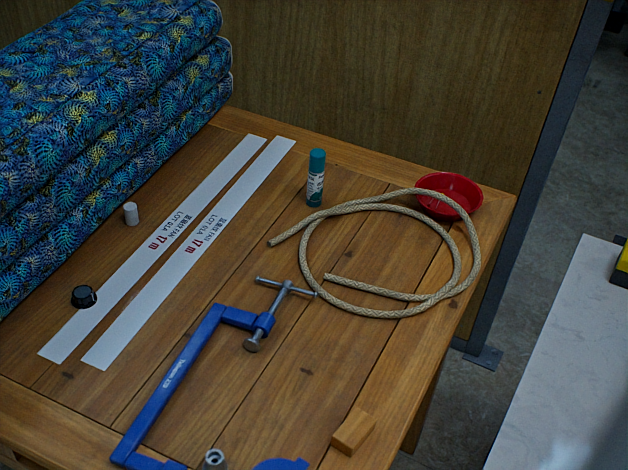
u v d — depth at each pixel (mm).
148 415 922
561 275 2241
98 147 1097
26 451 906
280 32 1645
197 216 1204
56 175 1043
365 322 1054
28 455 911
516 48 1400
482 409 1902
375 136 1700
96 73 1090
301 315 1061
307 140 1353
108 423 931
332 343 1027
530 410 1023
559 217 2425
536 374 1066
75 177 1061
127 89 1102
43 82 1071
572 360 1084
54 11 1962
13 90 1055
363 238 1175
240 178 1272
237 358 1006
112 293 1083
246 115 1404
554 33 1347
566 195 2503
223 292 1089
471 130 1564
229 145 1338
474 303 1885
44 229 1044
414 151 1673
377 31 1524
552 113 1448
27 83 1069
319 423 937
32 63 1106
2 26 2108
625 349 1101
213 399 959
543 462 967
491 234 1187
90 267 1119
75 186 1068
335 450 910
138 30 1181
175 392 965
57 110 1026
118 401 954
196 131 1341
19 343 1016
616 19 3048
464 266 1136
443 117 1577
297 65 1680
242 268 1124
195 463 895
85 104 1045
